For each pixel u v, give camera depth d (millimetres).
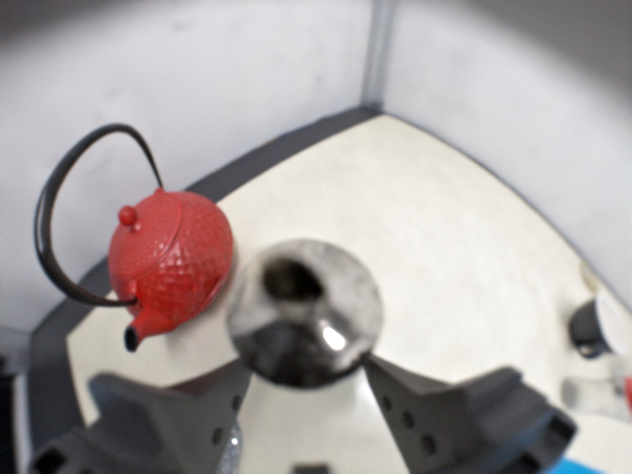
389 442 107
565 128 160
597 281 178
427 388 53
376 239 226
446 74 283
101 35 62
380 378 77
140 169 190
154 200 137
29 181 69
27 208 74
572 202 206
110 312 150
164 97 159
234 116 254
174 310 119
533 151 236
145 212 125
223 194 261
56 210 106
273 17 172
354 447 106
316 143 337
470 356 147
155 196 143
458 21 184
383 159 317
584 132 135
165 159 215
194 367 138
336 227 233
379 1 222
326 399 133
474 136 329
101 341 127
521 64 160
